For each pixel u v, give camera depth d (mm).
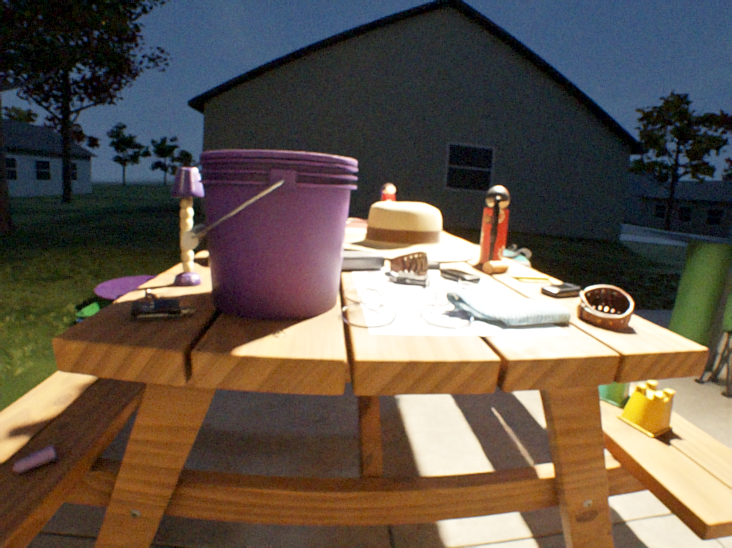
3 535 373
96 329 339
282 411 1472
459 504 609
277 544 844
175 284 513
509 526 923
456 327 421
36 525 412
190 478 571
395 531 914
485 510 619
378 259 694
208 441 1230
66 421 603
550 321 442
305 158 370
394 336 391
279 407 1499
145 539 536
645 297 3722
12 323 1951
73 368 313
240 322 399
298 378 331
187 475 576
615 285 4172
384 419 1466
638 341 394
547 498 628
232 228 388
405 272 665
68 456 519
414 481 615
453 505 608
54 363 1584
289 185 366
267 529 890
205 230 374
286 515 585
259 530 883
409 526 933
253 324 397
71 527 787
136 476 505
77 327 337
